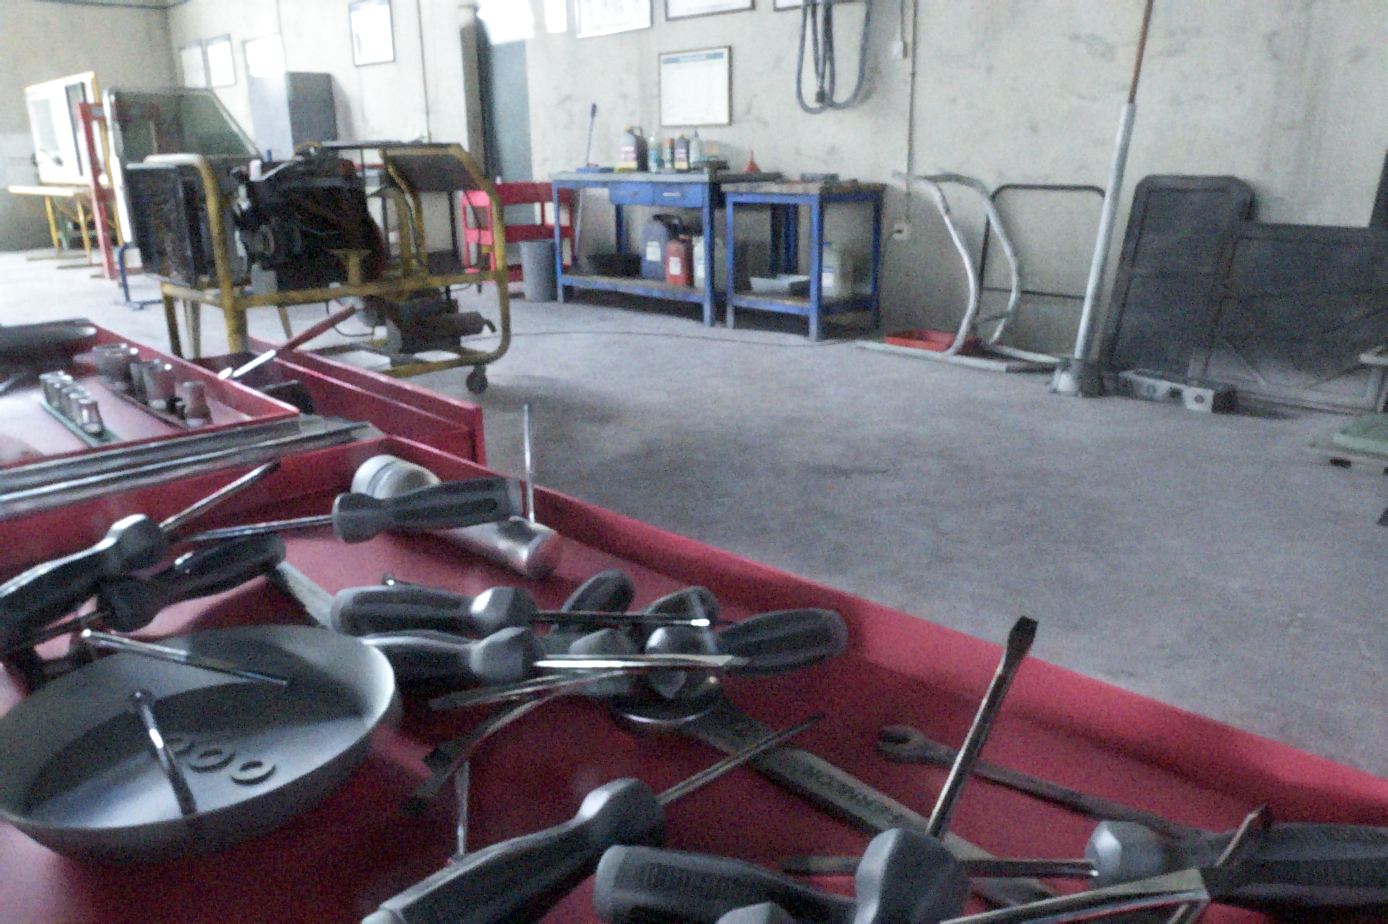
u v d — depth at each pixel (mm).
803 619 479
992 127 5066
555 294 7083
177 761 400
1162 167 4524
